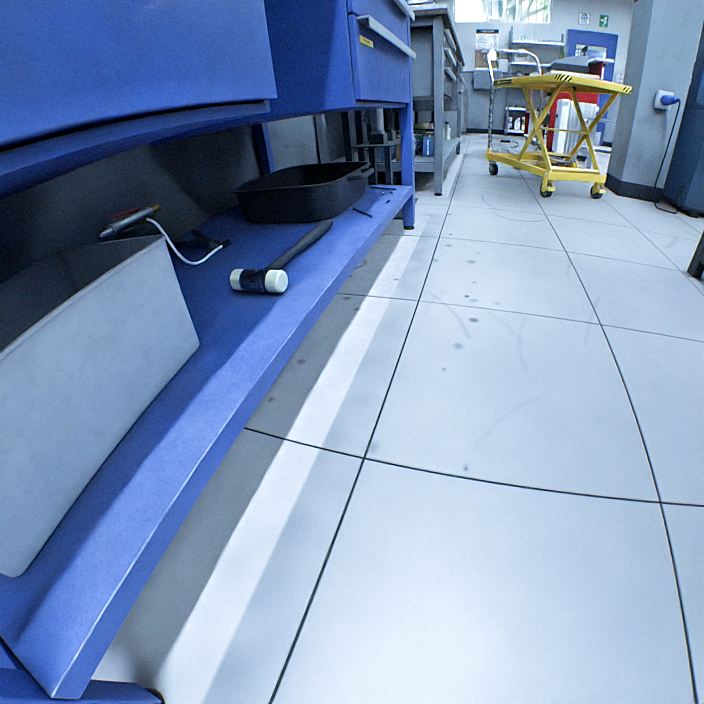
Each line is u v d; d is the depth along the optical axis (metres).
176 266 0.686
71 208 0.565
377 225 0.755
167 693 0.238
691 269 0.847
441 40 1.114
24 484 0.198
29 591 0.179
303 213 0.800
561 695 0.221
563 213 1.350
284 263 0.585
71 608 0.176
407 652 0.278
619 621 0.263
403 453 0.479
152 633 0.287
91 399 0.267
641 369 0.559
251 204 0.816
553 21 3.994
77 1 0.105
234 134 1.018
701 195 1.356
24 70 0.097
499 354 0.630
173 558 0.362
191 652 0.275
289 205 0.792
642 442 0.437
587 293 0.791
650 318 0.688
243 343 0.430
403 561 0.358
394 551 0.368
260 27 0.249
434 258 0.988
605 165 2.809
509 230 1.166
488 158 2.025
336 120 1.759
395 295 0.828
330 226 0.737
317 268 0.590
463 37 4.653
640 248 1.034
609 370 0.567
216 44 0.209
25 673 0.132
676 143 1.438
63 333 0.231
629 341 0.627
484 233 1.143
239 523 0.404
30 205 0.476
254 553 0.372
